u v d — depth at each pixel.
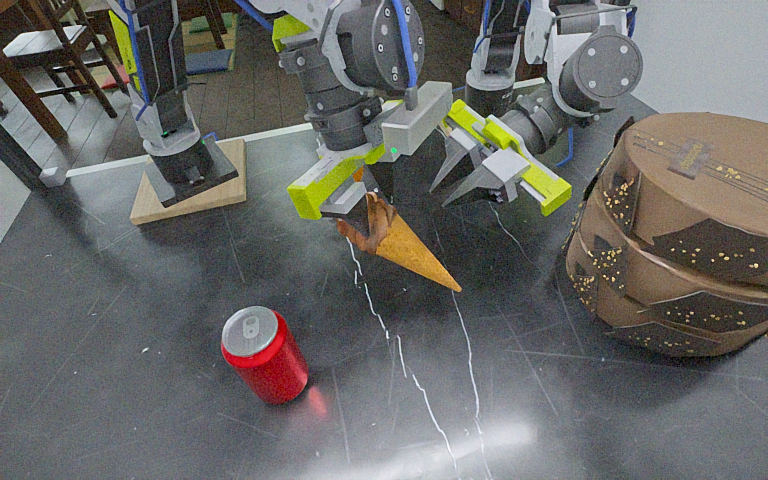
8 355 0.512
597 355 0.457
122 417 0.446
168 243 0.636
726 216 0.328
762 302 0.356
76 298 0.571
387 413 0.428
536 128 0.400
